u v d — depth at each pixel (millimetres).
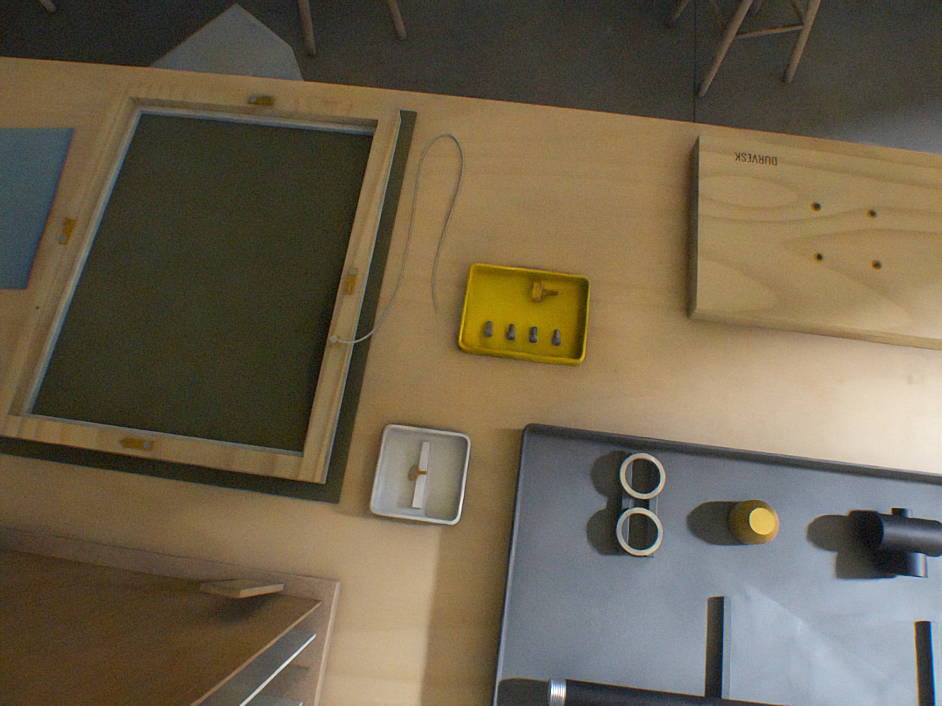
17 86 684
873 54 1836
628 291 602
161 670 313
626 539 519
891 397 568
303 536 530
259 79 684
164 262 608
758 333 588
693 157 638
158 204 629
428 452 543
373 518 534
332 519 534
